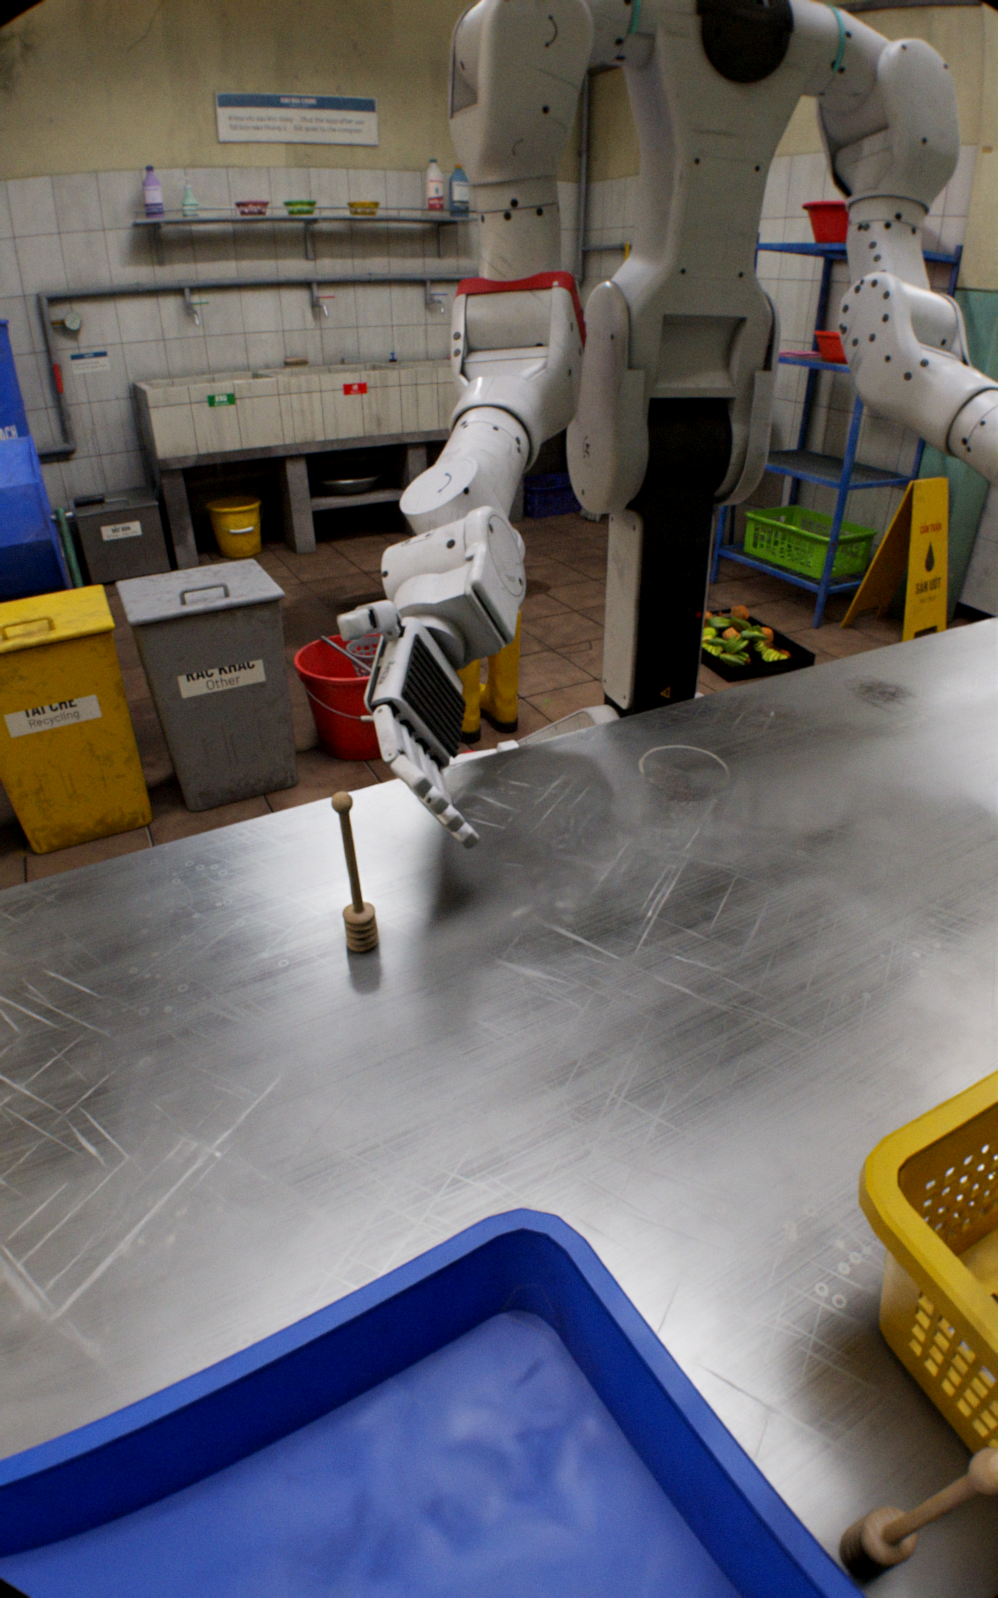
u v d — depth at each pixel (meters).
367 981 0.465
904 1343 0.280
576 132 4.005
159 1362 0.289
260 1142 0.376
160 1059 0.416
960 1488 0.183
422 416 3.860
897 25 2.389
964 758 0.688
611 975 0.471
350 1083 0.406
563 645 2.962
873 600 3.135
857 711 0.762
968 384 0.753
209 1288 0.316
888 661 0.865
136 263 3.381
